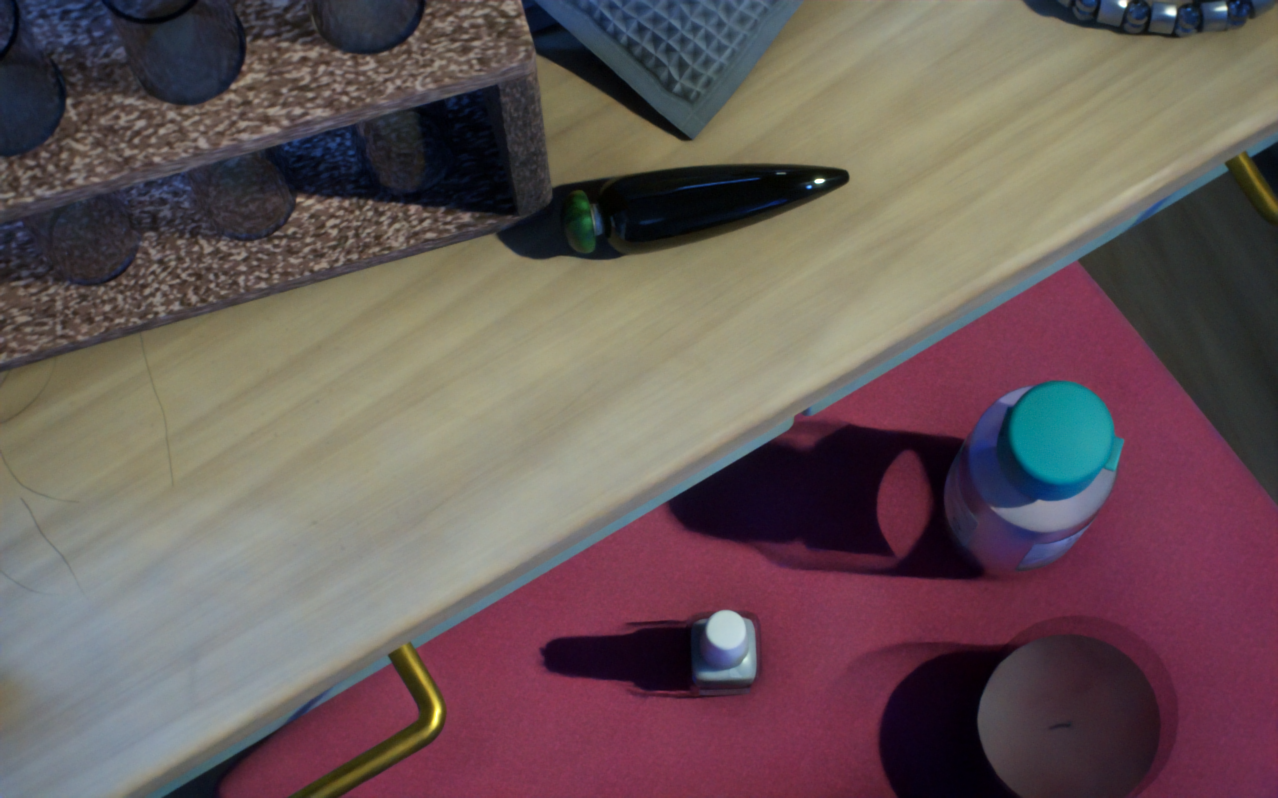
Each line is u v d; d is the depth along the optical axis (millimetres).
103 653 998
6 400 1014
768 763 1293
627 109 1033
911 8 1041
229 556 1004
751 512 1314
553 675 1301
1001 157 1031
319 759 1295
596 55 1024
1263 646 1305
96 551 1004
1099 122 1033
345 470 1010
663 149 1031
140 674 997
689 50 1023
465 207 1014
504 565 1005
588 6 1017
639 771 1293
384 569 1004
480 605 1116
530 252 1024
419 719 1066
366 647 1000
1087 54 1038
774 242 1025
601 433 1012
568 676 1300
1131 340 1334
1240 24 1033
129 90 876
